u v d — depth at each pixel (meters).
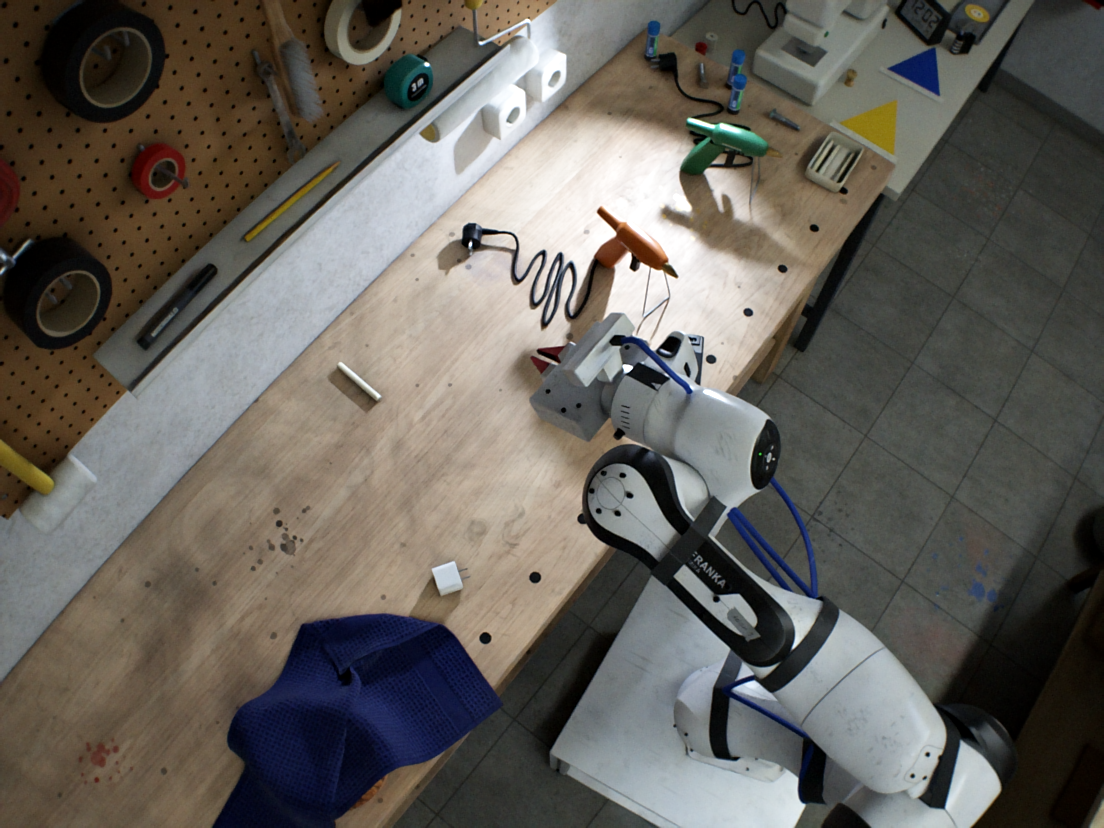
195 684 1.269
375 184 1.381
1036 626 2.185
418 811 2.020
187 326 1.050
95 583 1.330
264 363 1.424
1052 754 1.863
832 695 0.743
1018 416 2.434
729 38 1.946
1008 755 0.755
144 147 0.911
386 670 1.280
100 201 0.903
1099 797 1.307
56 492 1.025
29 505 1.015
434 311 1.528
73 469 1.037
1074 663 1.949
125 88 0.788
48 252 0.845
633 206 1.619
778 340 2.248
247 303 1.289
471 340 1.504
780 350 2.327
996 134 2.881
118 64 0.809
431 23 1.200
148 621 1.307
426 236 1.592
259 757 1.138
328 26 1.012
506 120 1.549
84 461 1.170
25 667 1.271
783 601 0.770
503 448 1.425
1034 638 2.172
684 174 1.650
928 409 2.443
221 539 1.362
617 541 0.832
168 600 1.321
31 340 0.860
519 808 2.024
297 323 1.437
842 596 2.229
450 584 1.308
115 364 1.029
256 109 1.025
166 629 1.302
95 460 1.190
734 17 1.977
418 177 1.474
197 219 1.058
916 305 2.584
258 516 1.378
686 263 1.567
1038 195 2.772
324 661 1.284
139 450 1.268
